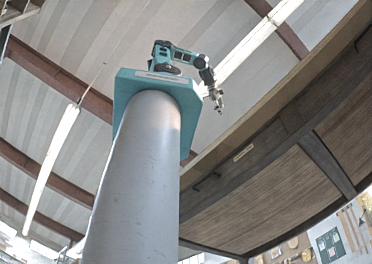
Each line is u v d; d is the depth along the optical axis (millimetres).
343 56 542
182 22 2523
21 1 1111
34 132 3541
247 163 706
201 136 3540
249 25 2510
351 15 485
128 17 2474
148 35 2621
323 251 2876
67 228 5636
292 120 627
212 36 2622
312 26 2424
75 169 4067
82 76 2935
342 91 508
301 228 1022
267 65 2820
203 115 3314
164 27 2562
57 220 5441
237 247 1076
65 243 6479
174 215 393
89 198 4454
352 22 492
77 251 3909
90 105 2851
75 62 2805
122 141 493
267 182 746
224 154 815
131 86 662
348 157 684
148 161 438
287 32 2231
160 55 1069
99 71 2878
